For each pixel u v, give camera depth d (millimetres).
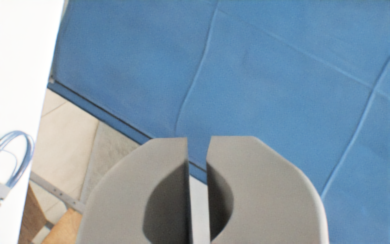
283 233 193
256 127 1963
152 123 2138
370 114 1799
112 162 3303
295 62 1830
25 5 739
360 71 1751
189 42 1981
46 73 846
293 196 208
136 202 209
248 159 235
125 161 237
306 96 1874
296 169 226
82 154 3293
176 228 238
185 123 2064
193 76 2014
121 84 2120
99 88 2179
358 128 1838
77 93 2260
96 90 2192
